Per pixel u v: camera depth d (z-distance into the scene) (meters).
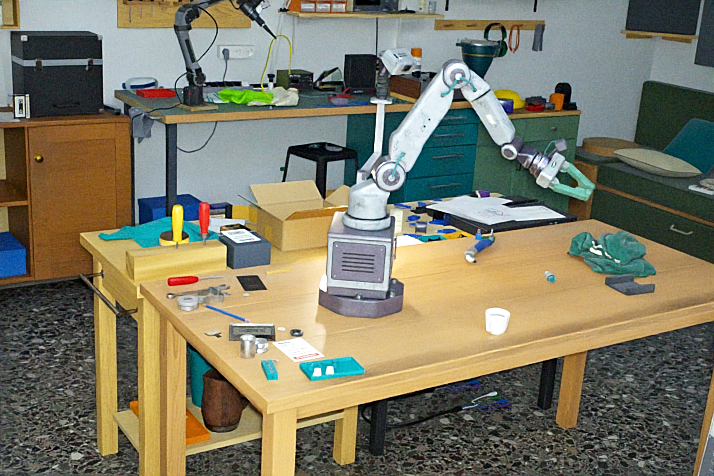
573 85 6.409
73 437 3.329
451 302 2.606
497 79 6.047
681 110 6.409
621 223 5.961
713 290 2.829
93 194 4.409
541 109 5.801
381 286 2.446
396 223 3.299
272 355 2.216
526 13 6.015
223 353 2.211
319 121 5.448
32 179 4.232
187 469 3.180
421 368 2.205
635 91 6.741
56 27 4.533
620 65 6.587
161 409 2.693
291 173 5.451
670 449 3.505
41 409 3.502
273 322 2.400
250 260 2.812
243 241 2.818
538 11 6.062
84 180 4.367
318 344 2.290
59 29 4.543
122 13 4.648
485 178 5.695
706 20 6.268
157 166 5.008
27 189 4.253
